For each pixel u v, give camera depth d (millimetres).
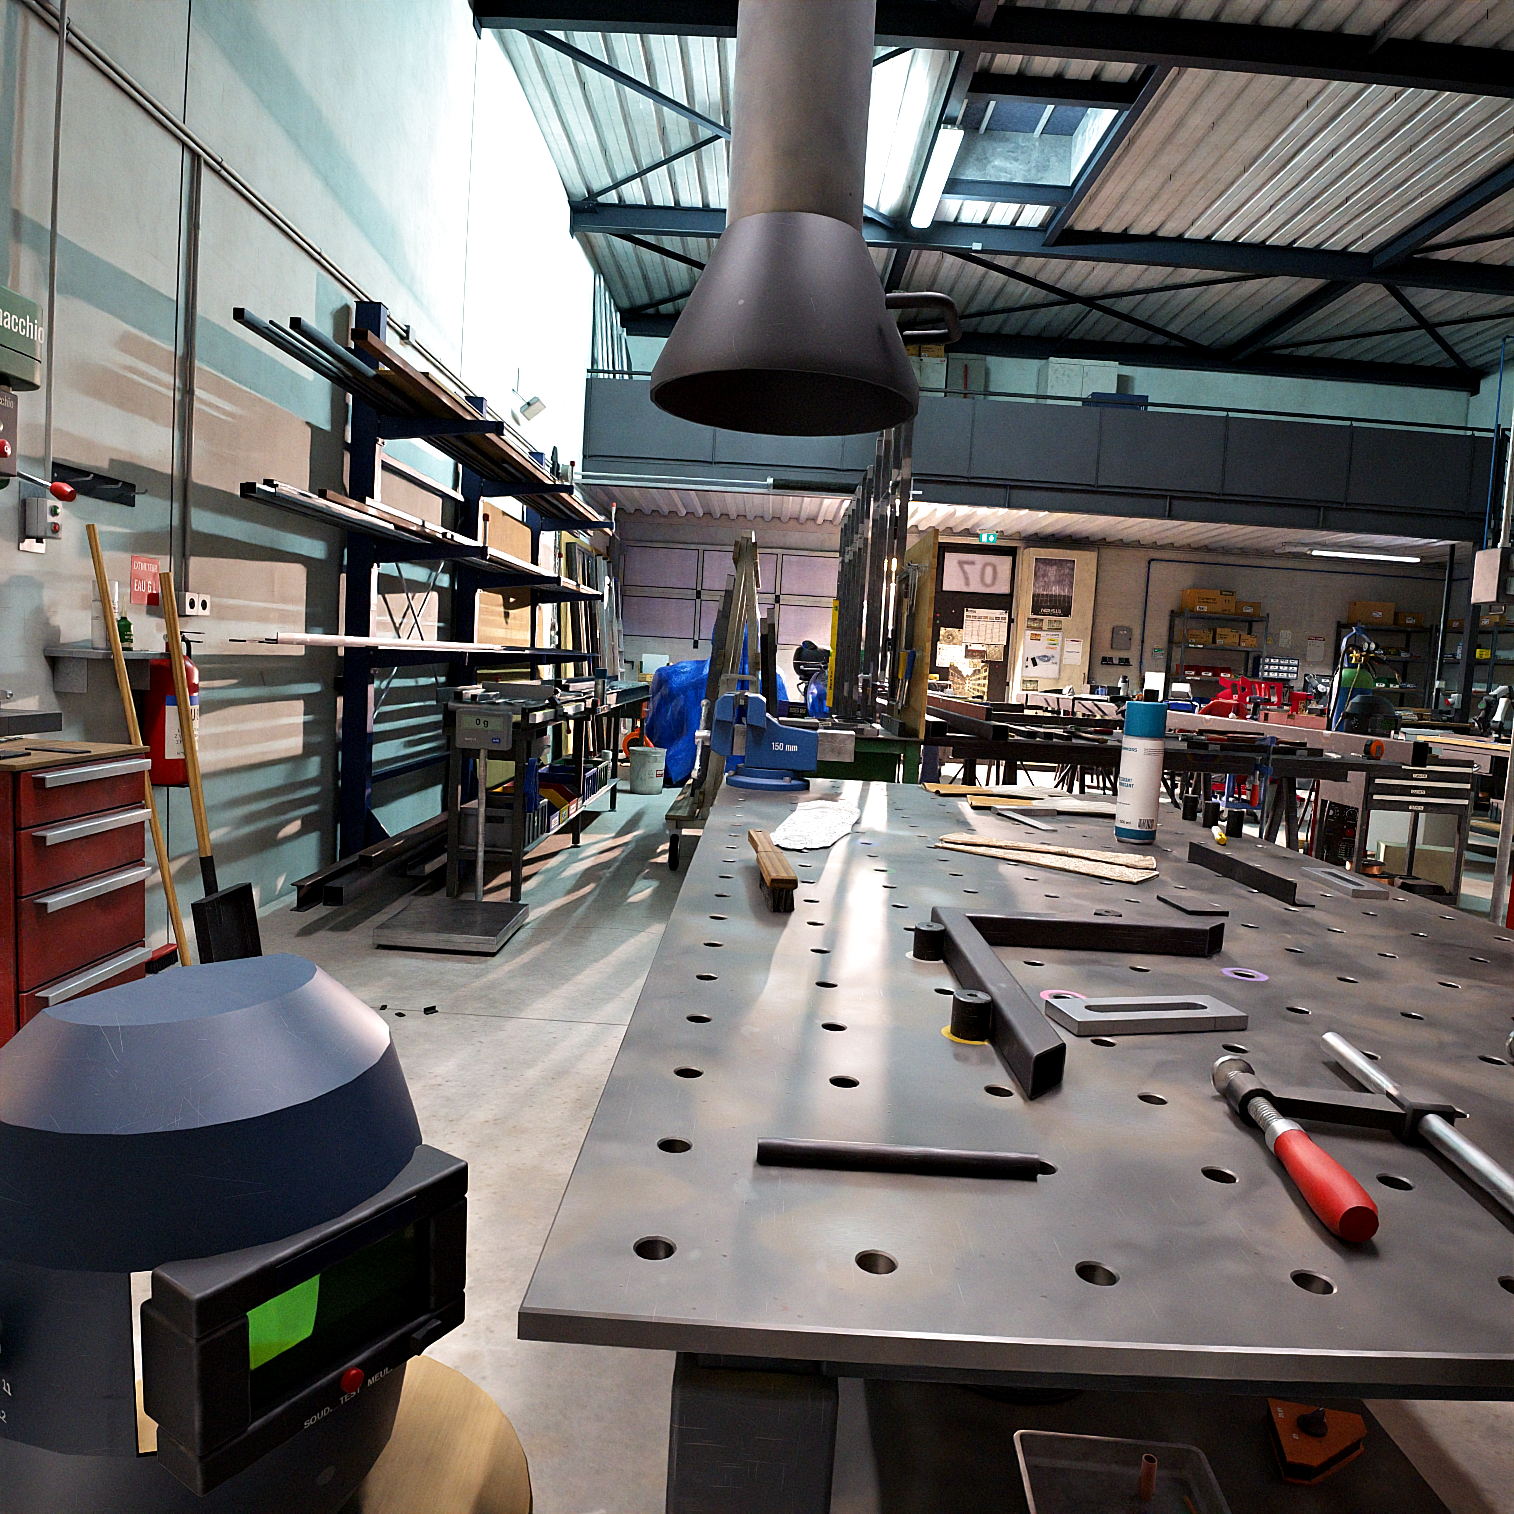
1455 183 7554
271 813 4166
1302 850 7242
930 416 10213
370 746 4808
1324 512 10292
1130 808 1682
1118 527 11202
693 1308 413
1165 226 8745
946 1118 606
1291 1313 427
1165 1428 1225
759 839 1297
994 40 5945
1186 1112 631
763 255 1026
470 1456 610
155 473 3222
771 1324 406
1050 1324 414
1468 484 10184
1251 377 12046
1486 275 8972
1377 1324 421
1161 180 7928
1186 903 1219
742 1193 507
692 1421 473
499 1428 635
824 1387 475
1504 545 4668
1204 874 1449
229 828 3833
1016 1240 477
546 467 8755
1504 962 1038
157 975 533
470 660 6415
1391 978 958
